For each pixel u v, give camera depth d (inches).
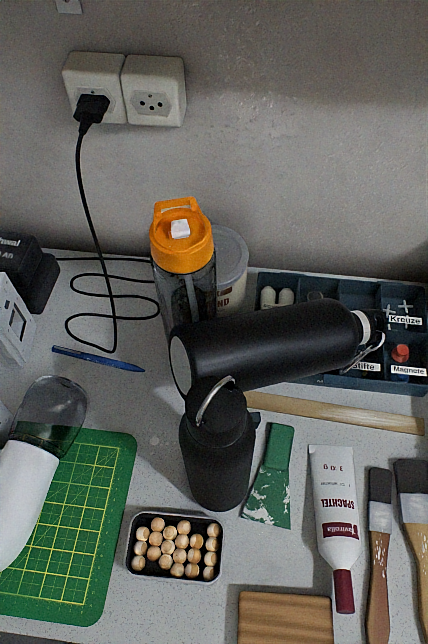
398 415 26.75
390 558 23.45
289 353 22.82
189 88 22.72
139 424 26.92
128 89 21.35
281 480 25.06
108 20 20.60
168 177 27.36
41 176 28.50
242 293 28.83
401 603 22.52
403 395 27.50
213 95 22.86
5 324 25.85
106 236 32.25
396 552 23.57
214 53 21.21
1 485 22.28
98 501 24.84
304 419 26.91
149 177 27.54
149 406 27.42
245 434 17.69
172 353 23.56
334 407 27.04
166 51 21.40
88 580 23.08
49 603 22.64
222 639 21.95
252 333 22.41
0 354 27.22
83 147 26.35
